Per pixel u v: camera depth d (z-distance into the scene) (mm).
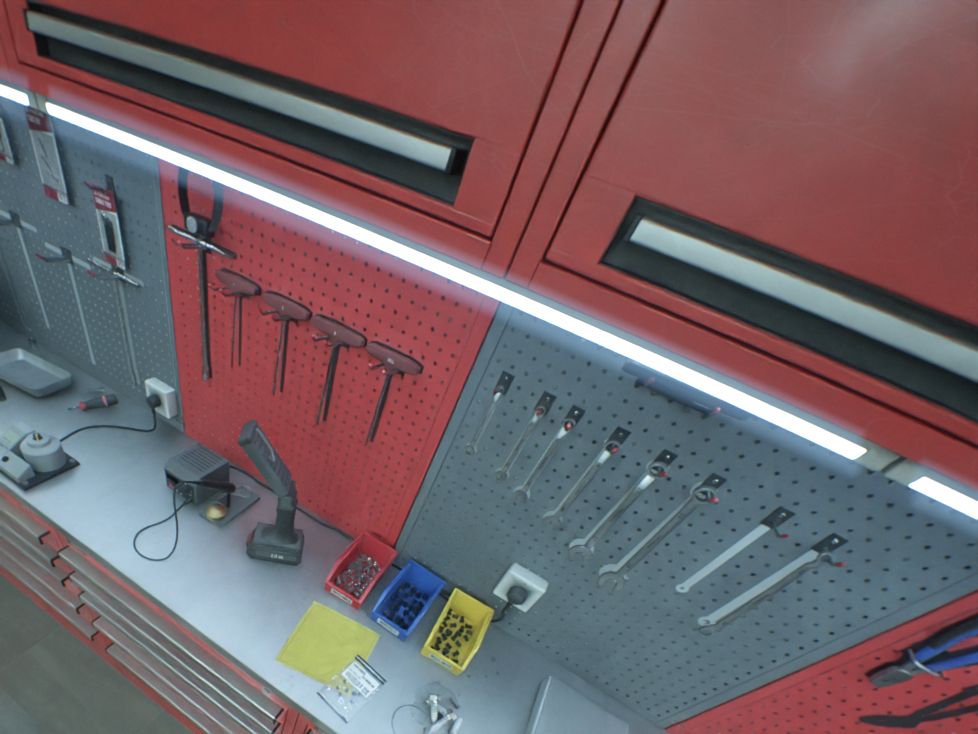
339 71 378
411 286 705
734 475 621
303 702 841
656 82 289
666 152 306
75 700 1635
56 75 537
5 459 1029
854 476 550
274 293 847
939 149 246
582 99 313
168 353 1150
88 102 524
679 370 397
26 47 523
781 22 249
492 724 896
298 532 1047
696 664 834
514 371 699
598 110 312
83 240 1037
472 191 381
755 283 314
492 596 1015
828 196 279
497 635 1049
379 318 766
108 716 1625
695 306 348
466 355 724
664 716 951
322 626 960
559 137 331
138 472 1146
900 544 564
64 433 1183
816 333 331
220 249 852
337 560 1004
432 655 951
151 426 1279
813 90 258
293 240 763
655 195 322
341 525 1154
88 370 1364
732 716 858
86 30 463
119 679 1720
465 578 1027
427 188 411
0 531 1248
